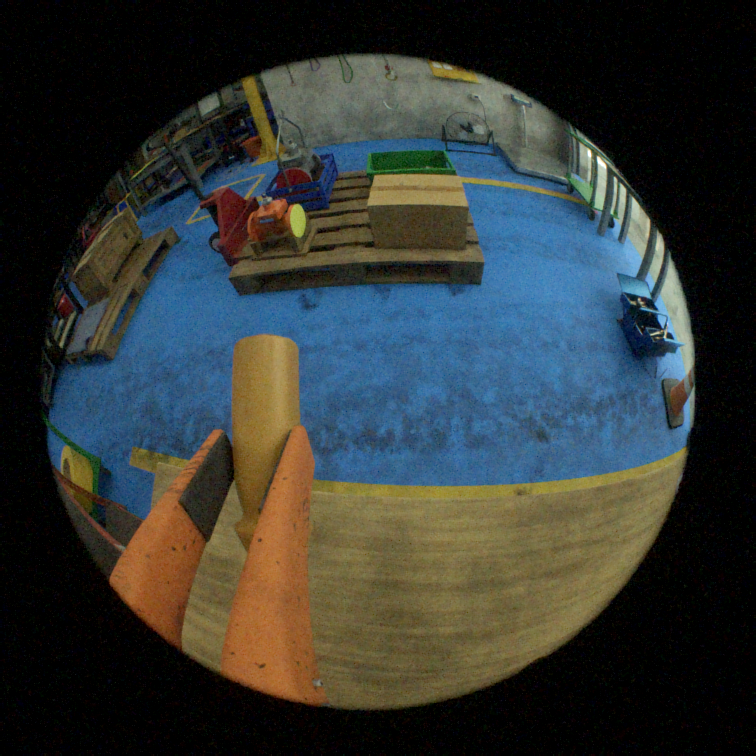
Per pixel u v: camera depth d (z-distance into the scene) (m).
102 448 1.252
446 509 0.183
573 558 0.148
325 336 1.320
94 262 1.416
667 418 0.864
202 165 2.635
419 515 0.184
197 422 1.228
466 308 1.285
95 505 0.939
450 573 0.164
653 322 1.039
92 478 1.010
